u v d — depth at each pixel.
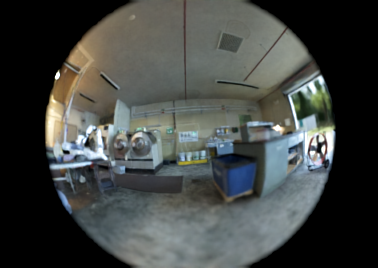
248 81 2.947
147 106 4.597
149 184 1.792
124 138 2.669
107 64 1.265
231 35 1.051
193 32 1.108
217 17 0.604
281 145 0.863
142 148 2.596
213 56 1.902
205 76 2.874
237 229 0.435
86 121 3.004
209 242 0.355
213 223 0.624
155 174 2.599
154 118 4.526
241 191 0.882
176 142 4.424
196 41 1.390
